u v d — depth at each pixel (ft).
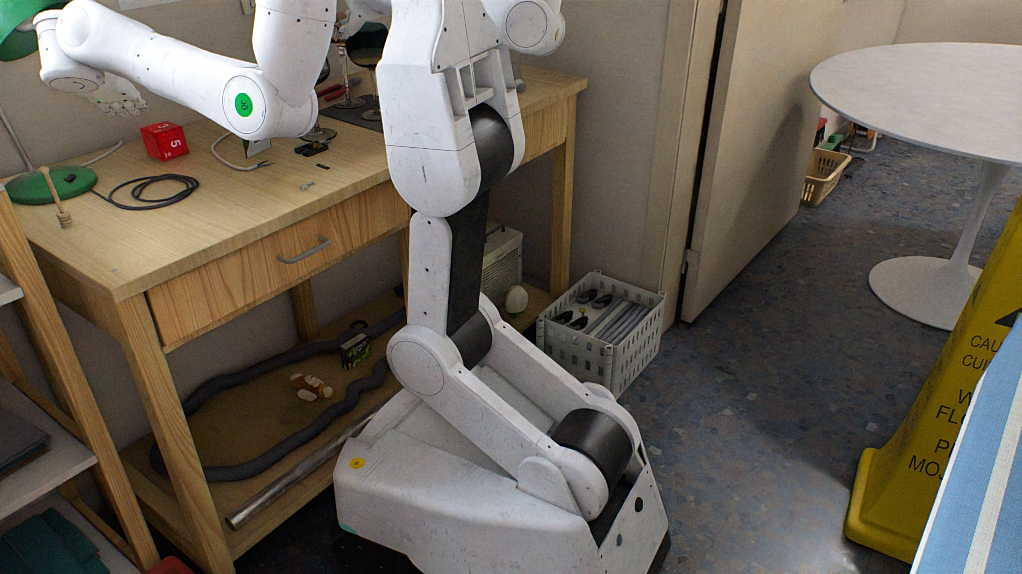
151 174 4.718
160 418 4.136
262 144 5.027
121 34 3.243
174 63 3.147
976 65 8.115
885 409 6.923
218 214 4.234
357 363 6.750
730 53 6.496
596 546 4.435
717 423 6.769
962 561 2.150
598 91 6.896
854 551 5.597
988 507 2.315
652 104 6.607
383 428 5.235
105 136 5.082
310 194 4.456
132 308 3.779
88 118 4.958
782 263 9.196
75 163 4.871
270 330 6.831
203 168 4.798
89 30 3.266
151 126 4.895
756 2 6.506
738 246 8.568
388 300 7.667
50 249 3.897
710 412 6.894
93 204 4.351
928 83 7.619
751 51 6.808
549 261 8.270
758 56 7.000
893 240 9.667
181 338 4.056
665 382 7.265
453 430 5.312
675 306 7.987
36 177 4.456
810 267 9.108
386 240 7.705
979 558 2.159
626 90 6.708
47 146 4.817
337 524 5.833
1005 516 2.287
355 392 6.269
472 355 4.658
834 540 5.680
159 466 5.593
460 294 4.425
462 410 4.560
